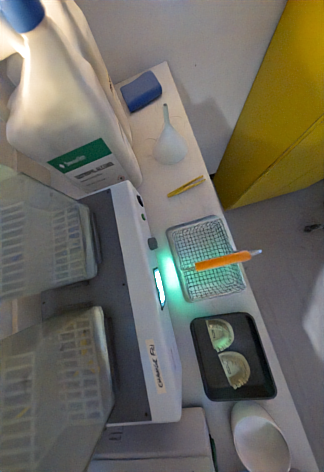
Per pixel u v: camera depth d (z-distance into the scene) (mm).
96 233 230
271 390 220
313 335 918
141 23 345
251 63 481
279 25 394
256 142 602
